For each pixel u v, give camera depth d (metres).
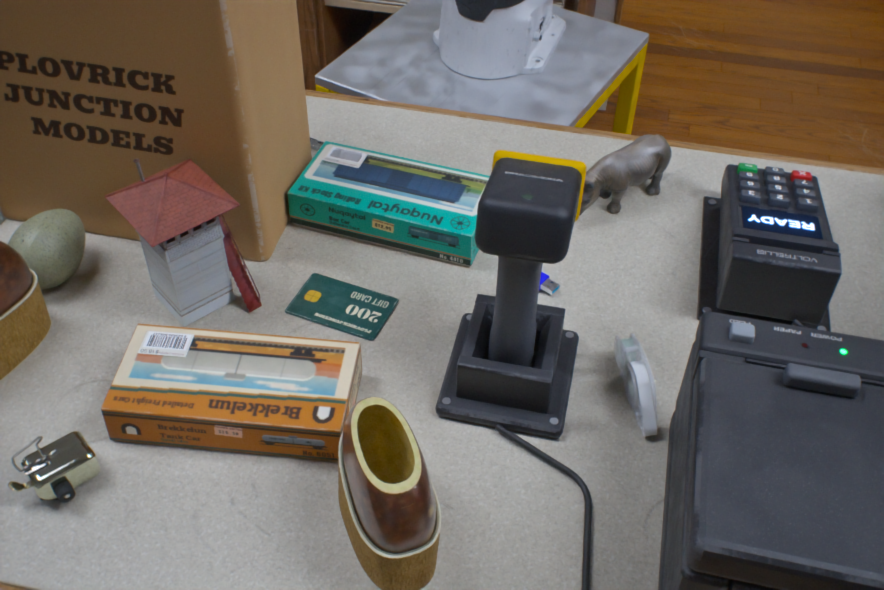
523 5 1.378
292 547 0.675
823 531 0.532
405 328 0.823
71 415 0.755
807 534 0.531
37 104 0.809
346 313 0.832
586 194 0.898
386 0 2.163
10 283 0.756
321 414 0.707
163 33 0.730
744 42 2.930
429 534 0.614
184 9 0.711
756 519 0.537
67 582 0.655
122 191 0.766
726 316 0.653
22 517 0.691
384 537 0.603
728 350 0.633
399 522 0.595
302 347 0.753
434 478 0.716
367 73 1.431
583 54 1.473
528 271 0.683
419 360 0.797
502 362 0.730
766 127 2.620
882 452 0.570
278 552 0.672
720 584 0.545
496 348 0.737
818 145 2.564
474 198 0.883
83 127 0.815
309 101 1.063
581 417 0.757
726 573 0.535
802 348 0.633
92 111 0.800
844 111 2.675
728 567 0.531
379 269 0.874
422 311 0.837
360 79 1.420
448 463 0.725
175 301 0.807
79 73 0.776
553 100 1.385
